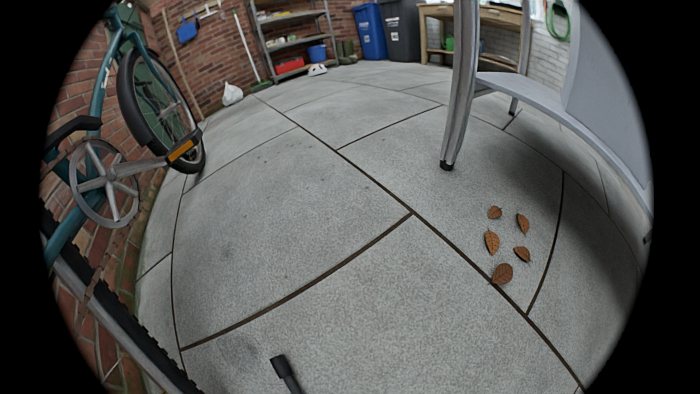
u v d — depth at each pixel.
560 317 0.109
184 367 0.148
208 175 0.587
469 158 0.410
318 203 0.386
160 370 0.063
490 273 0.220
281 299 0.258
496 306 0.182
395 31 1.530
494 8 0.515
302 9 1.445
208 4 0.749
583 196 0.226
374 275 0.265
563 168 0.316
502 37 0.871
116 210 0.107
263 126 0.799
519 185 0.320
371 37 1.873
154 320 0.207
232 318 0.234
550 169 0.328
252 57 1.618
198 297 0.261
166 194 0.593
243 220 0.389
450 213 0.314
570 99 0.107
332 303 0.245
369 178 0.416
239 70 1.638
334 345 0.200
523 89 0.193
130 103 0.177
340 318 0.227
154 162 0.210
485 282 0.214
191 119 0.673
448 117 0.303
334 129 0.615
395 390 0.141
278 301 0.256
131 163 0.143
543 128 0.495
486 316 0.178
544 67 0.678
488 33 0.973
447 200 0.335
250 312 0.242
